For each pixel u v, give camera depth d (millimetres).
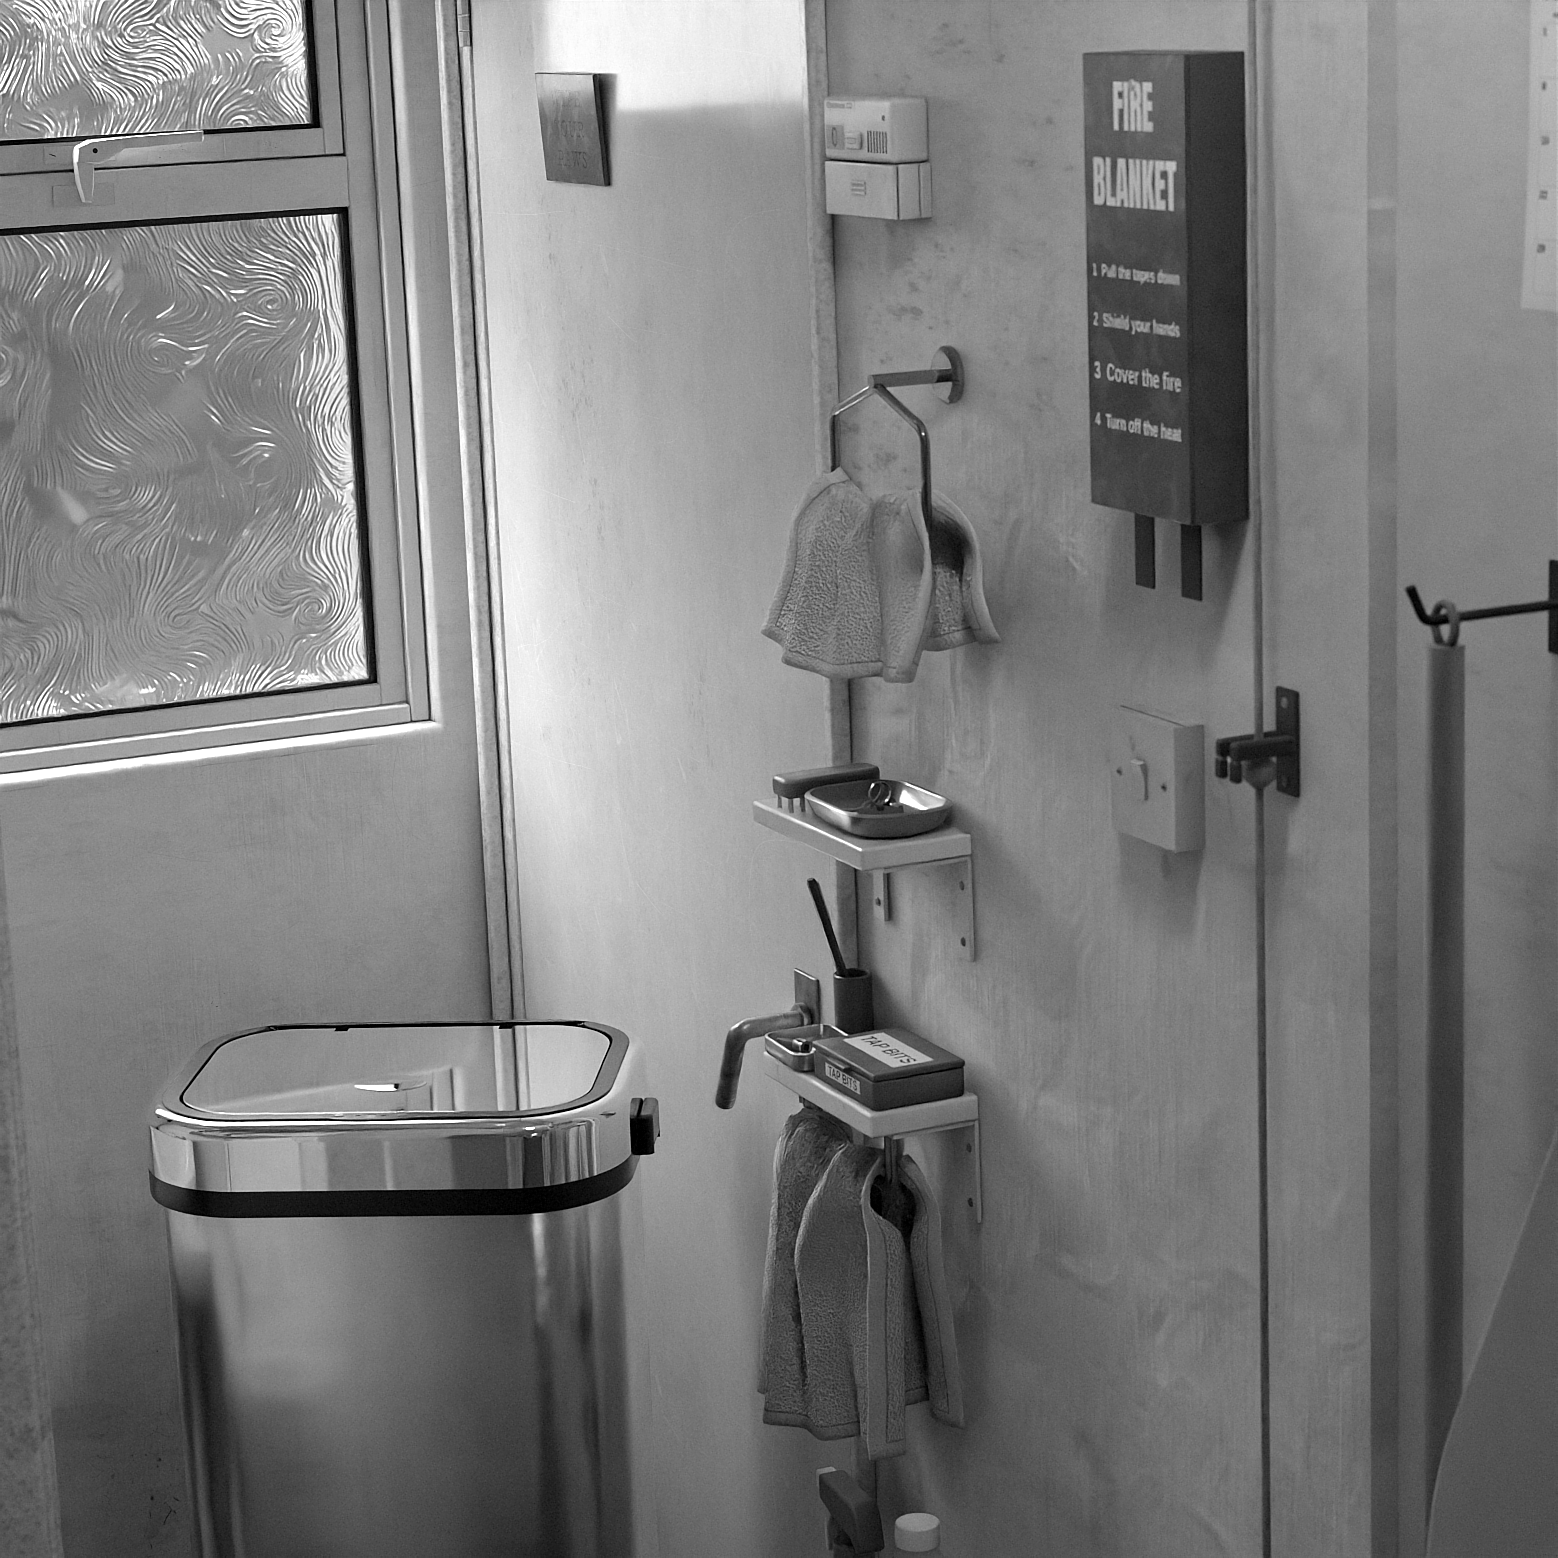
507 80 3511
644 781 3418
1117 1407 2716
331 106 3646
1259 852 2385
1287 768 2382
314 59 3639
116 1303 3742
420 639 3773
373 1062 3250
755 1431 3372
